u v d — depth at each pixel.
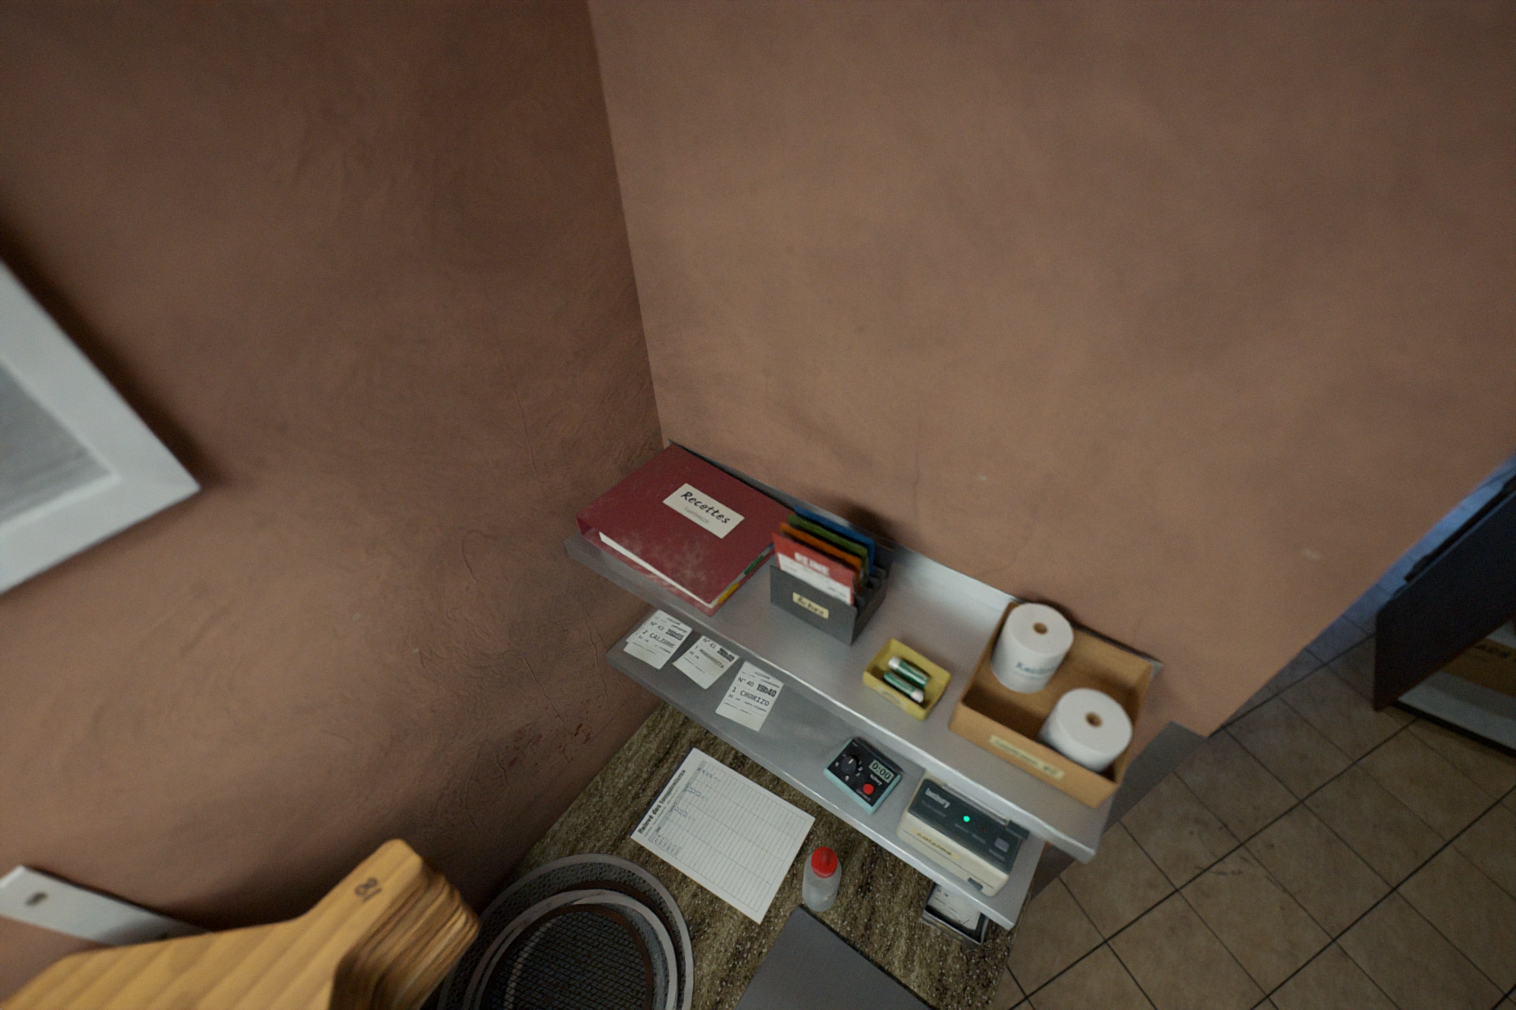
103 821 0.563
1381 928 1.882
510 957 1.059
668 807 1.248
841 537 0.730
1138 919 1.899
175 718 0.578
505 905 1.128
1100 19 0.421
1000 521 0.729
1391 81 0.367
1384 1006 1.752
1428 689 2.304
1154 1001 1.758
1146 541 0.638
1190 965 1.817
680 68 0.611
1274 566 0.580
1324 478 0.513
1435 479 0.471
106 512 0.460
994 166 0.510
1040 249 0.528
